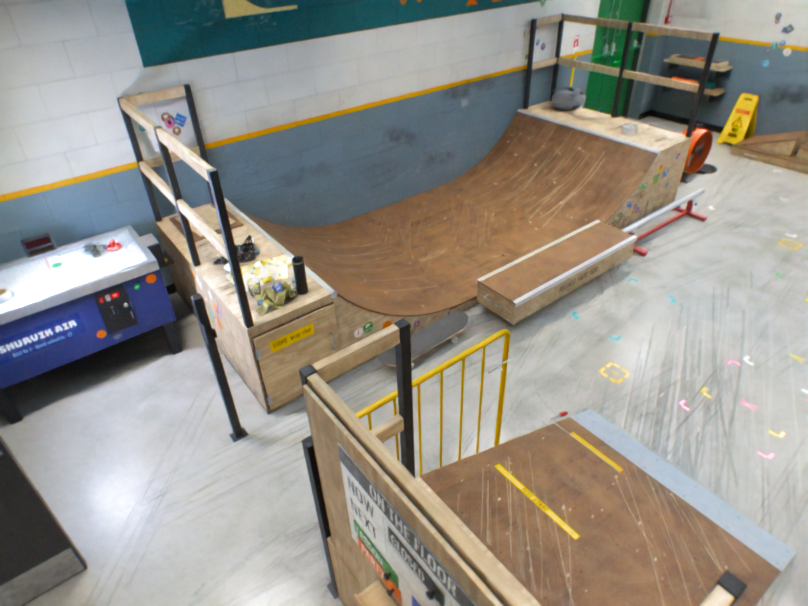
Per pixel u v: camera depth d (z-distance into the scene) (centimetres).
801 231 524.2
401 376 203.6
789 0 636.9
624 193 522.0
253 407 358.8
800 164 631.4
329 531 231.0
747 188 605.6
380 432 210.6
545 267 430.9
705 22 714.9
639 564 234.9
